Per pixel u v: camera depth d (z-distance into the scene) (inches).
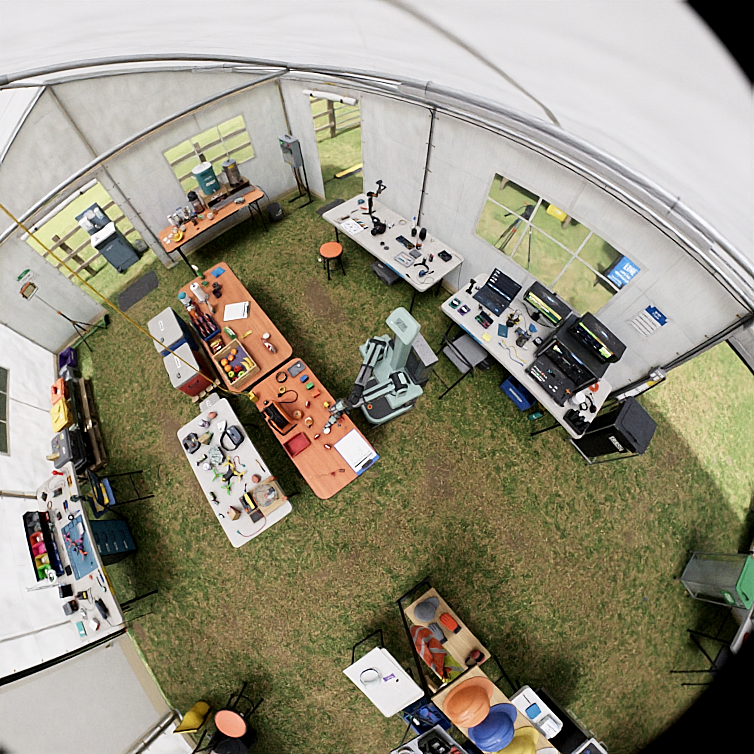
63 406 121.47
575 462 94.08
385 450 111.26
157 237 162.76
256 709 67.86
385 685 59.08
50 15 7.59
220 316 117.46
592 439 85.29
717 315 38.27
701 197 12.89
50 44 15.28
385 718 62.29
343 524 100.58
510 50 9.45
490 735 24.07
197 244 185.84
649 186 16.64
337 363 131.83
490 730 24.88
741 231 10.75
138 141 114.43
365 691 58.84
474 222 100.68
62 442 108.43
